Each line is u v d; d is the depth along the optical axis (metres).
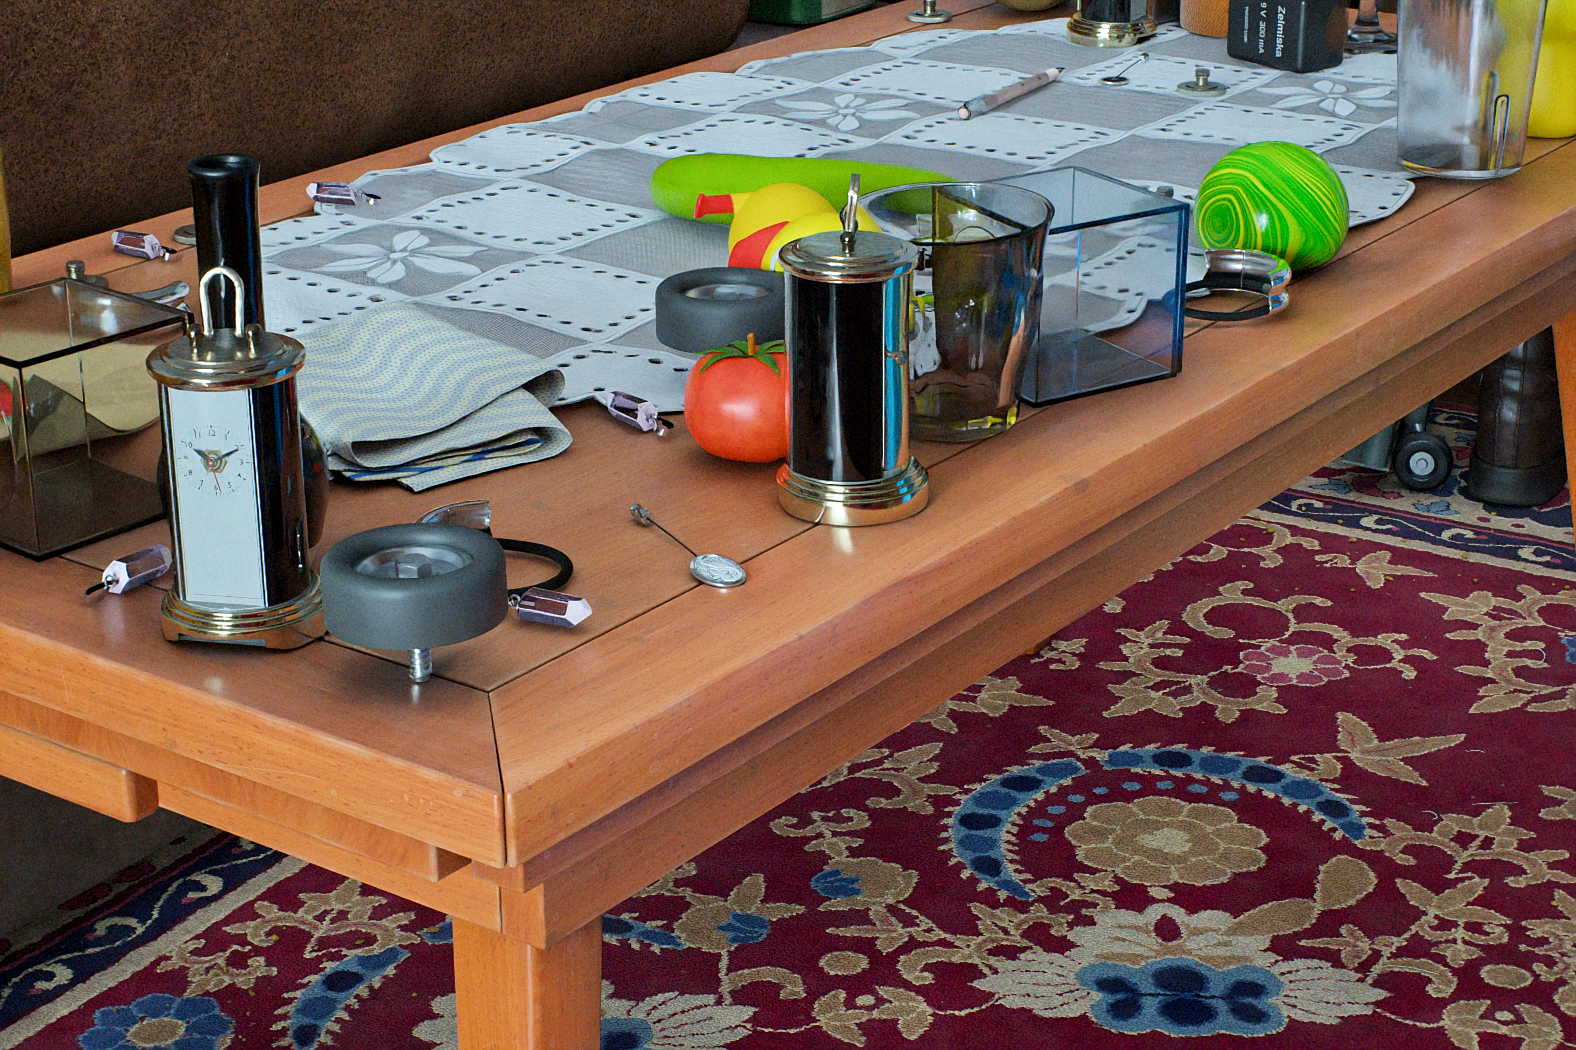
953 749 2.089
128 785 1.028
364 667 0.984
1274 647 2.254
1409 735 2.106
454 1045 1.721
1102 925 1.850
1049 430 1.201
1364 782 2.036
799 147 1.629
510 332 1.317
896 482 1.105
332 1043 1.724
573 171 1.596
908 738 2.107
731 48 2.507
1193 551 2.440
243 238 1.017
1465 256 1.435
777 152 1.626
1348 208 1.405
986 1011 1.753
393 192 1.565
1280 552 2.436
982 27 1.956
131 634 1.011
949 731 2.117
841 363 1.086
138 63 1.860
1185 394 1.243
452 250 1.447
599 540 1.092
